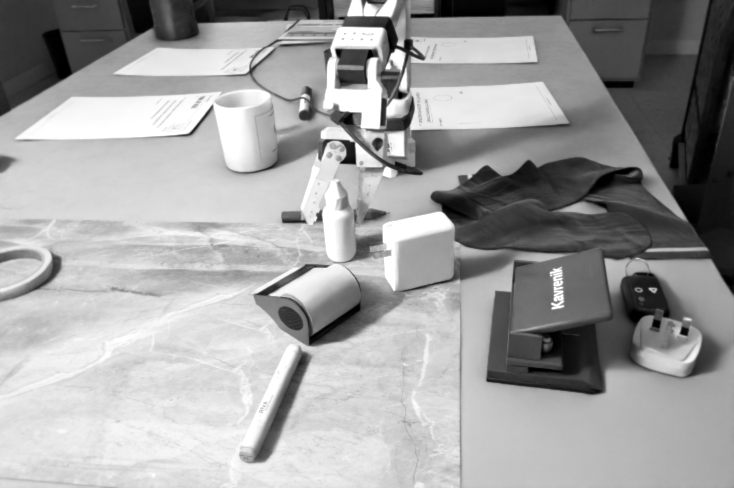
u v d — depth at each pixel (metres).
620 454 0.451
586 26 3.218
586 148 0.907
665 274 0.635
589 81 1.163
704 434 0.462
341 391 0.516
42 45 4.102
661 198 0.771
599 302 0.486
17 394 0.530
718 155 1.736
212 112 1.113
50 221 0.791
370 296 0.625
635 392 0.501
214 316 0.609
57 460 0.468
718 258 1.770
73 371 0.551
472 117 1.031
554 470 0.442
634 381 0.511
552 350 0.510
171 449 0.472
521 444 0.463
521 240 0.698
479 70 1.251
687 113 2.426
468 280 0.643
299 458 0.460
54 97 1.234
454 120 1.023
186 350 0.569
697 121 2.103
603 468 0.441
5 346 0.585
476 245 0.694
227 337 0.582
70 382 0.539
